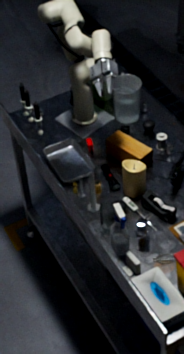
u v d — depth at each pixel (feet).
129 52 16.954
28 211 12.122
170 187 9.402
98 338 11.030
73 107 10.619
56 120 10.634
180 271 7.817
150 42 17.214
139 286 7.956
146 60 16.649
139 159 9.451
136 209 9.091
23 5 18.983
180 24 16.096
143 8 18.443
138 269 8.269
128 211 9.125
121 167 9.759
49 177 9.486
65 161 9.924
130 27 17.789
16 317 11.430
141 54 16.851
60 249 11.433
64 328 11.211
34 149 9.773
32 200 13.410
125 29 17.735
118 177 9.614
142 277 8.048
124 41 17.326
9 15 18.637
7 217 13.120
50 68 16.669
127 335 10.089
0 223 13.018
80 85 9.938
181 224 8.879
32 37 17.747
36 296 11.718
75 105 10.300
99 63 8.706
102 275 10.928
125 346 9.962
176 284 8.202
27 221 12.503
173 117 14.993
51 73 16.512
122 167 9.067
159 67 16.400
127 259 8.368
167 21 17.884
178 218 8.975
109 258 8.286
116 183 9.336
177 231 8.796
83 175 9.564
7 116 10.443
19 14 18.641
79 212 8.814
